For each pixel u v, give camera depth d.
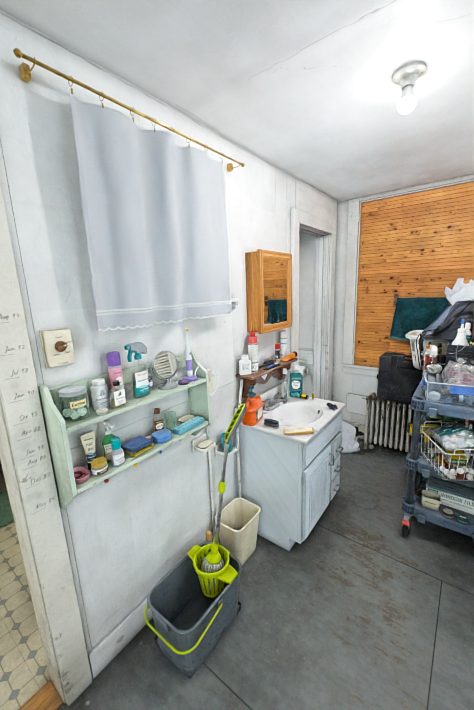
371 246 2.828
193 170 1.350
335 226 2.892
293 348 2.433
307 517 1.808
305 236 3.097
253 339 1.876
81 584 1.216
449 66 1.135
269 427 1.823
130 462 1.187
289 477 1.772
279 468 1.804
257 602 1.581
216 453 1.802
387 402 2.827
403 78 1.151
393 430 2.846
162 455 1.487
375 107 1.382
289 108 1.365
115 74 1.112
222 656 1.352
